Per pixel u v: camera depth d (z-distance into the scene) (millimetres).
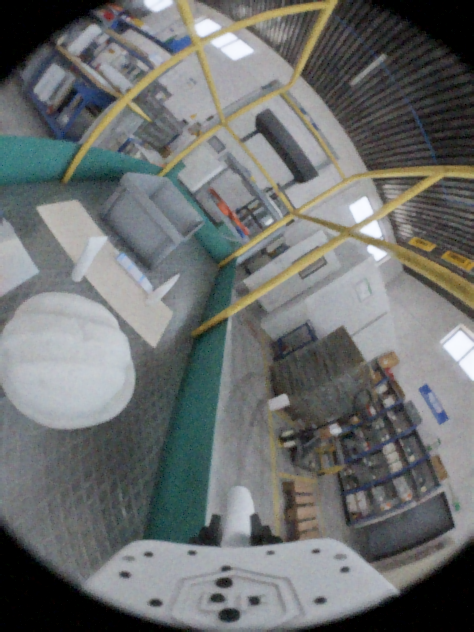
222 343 508
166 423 360
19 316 130
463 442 1601
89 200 468
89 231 428
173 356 506
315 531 1092
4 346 114
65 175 356
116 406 277
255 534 65
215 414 322
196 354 556
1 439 76
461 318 3371
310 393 2298
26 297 211
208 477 217
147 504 198
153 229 537
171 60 220
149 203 484
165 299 611
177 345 545
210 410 338
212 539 60
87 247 289
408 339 4518
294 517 1136
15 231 207
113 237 516
